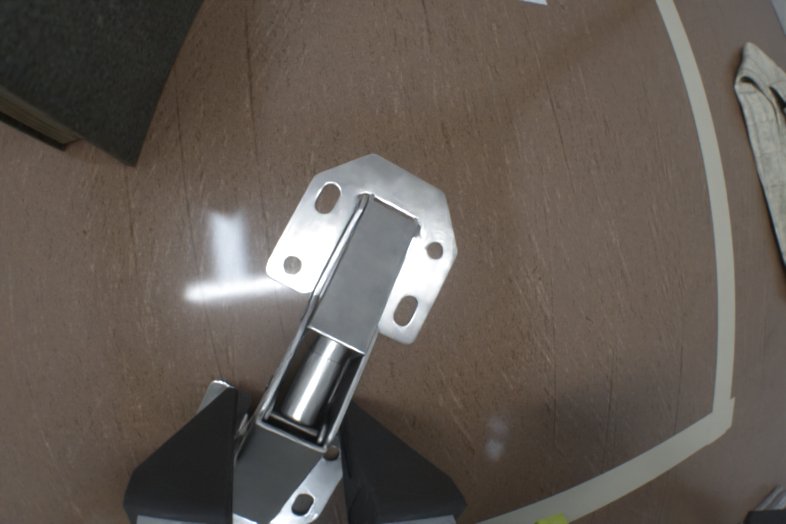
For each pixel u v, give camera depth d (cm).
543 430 16.4
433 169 15.7
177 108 13.9
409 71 15.6
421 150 15.6
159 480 7.6
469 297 15.8
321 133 14.9
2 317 12.2
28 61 6.0
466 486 15.7
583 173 17.0
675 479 18.4
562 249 16.7
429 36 15.8
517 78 16.5
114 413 13.2
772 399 20.9
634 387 17.5
